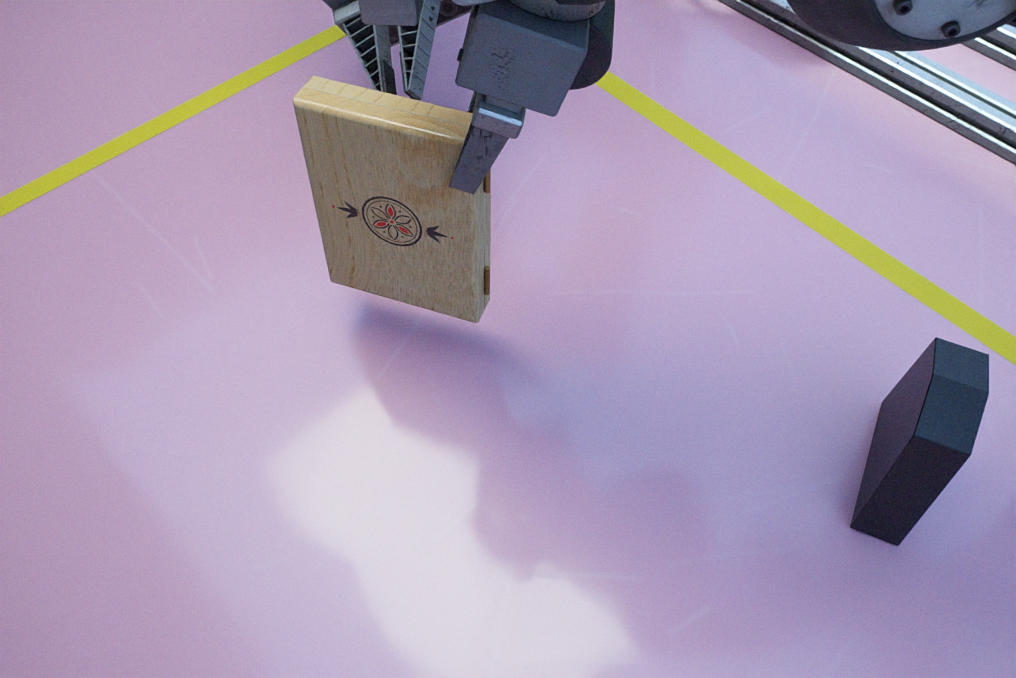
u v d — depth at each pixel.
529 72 0.397
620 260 0.674
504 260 0.678
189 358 0.635
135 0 0.892
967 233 0.678
